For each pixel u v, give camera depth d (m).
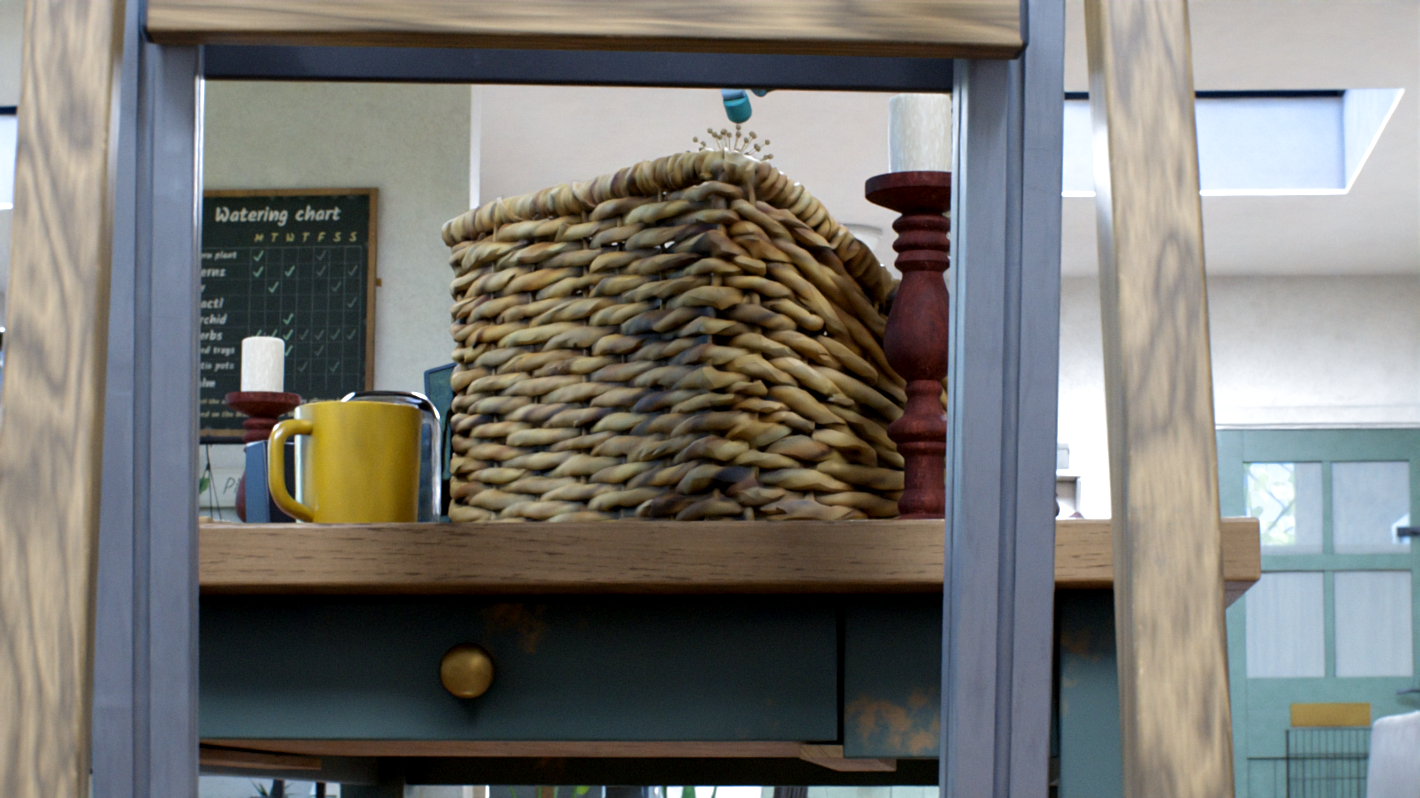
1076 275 11.896
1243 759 11.644
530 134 9.462
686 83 1.580
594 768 3.451
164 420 1.504
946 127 1.959
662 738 1.818
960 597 1.539
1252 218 10.745
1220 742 1.151
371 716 1.834
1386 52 8.384
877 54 1.506
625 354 2.078
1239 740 11.654
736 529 1.757
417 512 2.000
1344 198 10.384
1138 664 1.158
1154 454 1.181
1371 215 10.675
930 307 1.936
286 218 8.050
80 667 1.126
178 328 1.502
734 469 1.973
